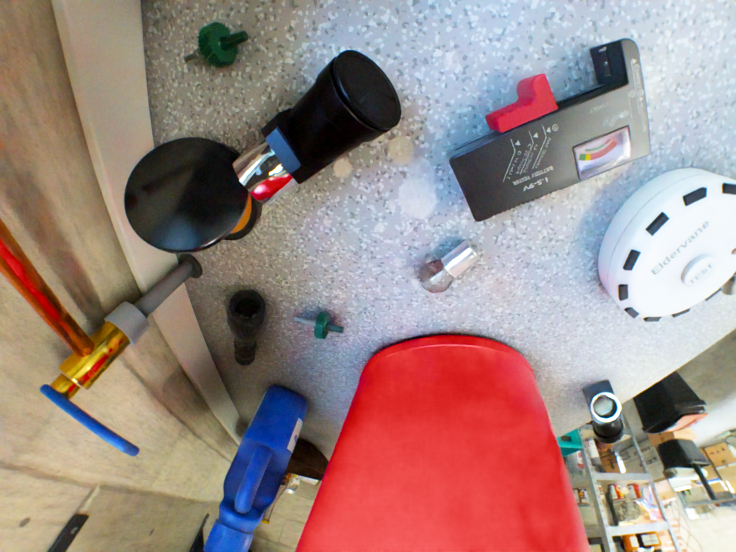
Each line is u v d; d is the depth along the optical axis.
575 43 0.082
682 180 0.090
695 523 2.671
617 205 0.124
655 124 0.091
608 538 0.737
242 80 0.122
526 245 0.157
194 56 0.102
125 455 0.204
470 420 0.146
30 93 0.069
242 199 0.140
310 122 0.091
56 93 0.081
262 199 0.121
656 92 0.082
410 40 0.100
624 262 0.120
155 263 0.201
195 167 0.129
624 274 0.123
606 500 1.200
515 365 0.195
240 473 0.284
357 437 0.171
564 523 0.094
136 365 0.214
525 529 0.089
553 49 0.087
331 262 0.197
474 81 0.106
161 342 0.252
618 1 0.064
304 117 0.092
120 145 0.126
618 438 0.210
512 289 0.181
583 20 0.074
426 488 0.115
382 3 0.090
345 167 0.149
